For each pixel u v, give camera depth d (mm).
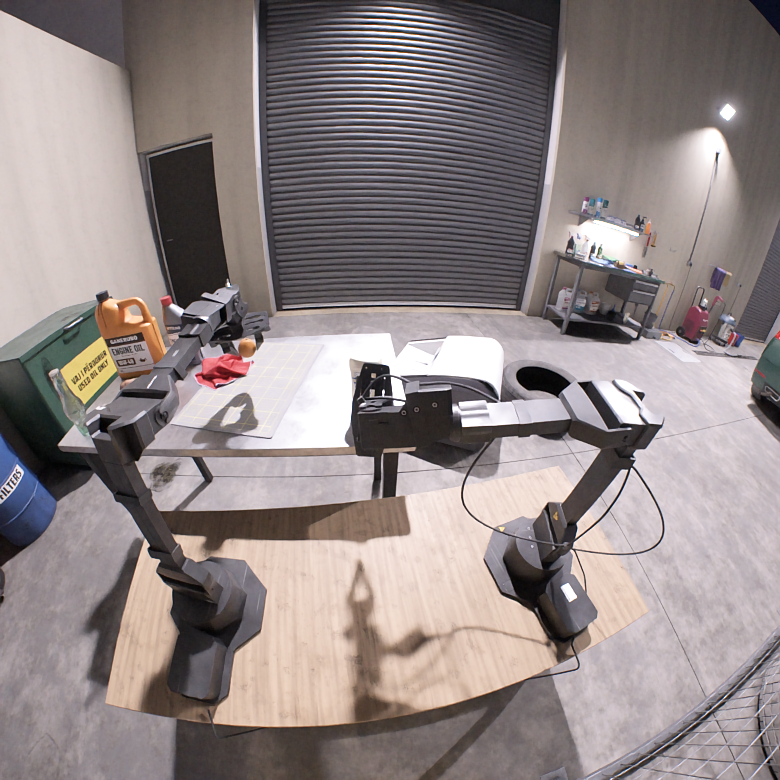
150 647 354
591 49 1518
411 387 344
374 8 1450
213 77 1571
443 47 1746
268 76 1785
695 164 2159
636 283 2743
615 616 432
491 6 1418
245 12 1225
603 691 615
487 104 2142
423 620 473
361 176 2552
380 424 342
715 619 690
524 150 2438
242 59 1523
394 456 687
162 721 492
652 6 1039
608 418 297
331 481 1439
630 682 613
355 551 589
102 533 1012
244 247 2666
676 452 1578
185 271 2791
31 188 897
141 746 401
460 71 1913
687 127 1875
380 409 355
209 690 296
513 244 3106
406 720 627
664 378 2431
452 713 641
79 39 883
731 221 2583
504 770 466
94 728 383
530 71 1876
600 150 2238
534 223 2943
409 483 1447
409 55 1797
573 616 412
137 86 1402
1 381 806
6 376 800
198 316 437
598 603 463
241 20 1269
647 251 2981
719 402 2113
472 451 1630
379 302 3423
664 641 698
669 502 1259
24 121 660
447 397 328
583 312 3245
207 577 375
